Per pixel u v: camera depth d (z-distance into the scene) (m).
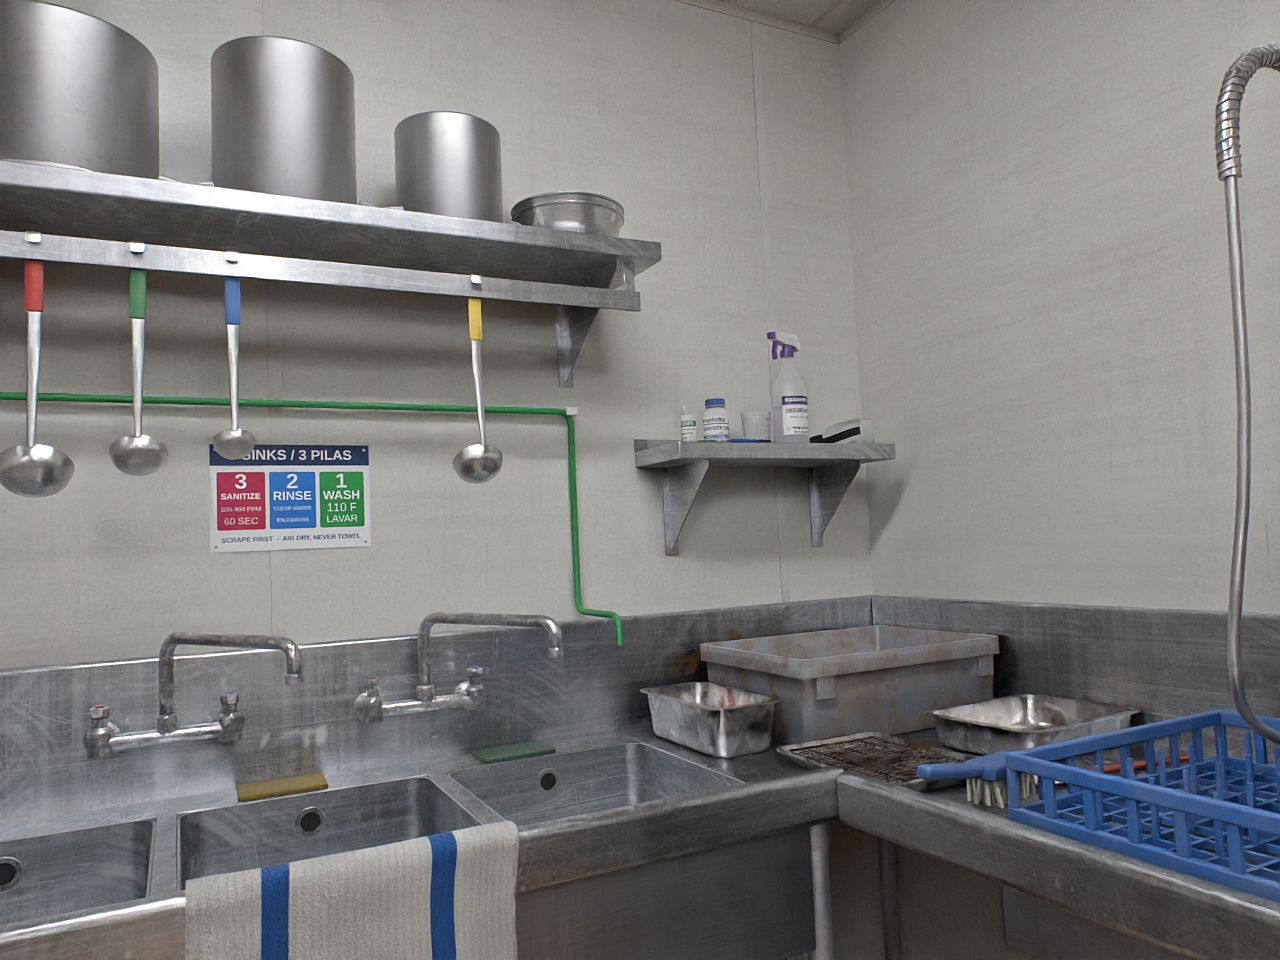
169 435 1.731
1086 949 1.151
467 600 1.967
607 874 1.275
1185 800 1.051
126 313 1.715
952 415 2.218
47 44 1.409
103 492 1.674
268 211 1.532
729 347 2.330
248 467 1.787
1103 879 1.001
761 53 2.456
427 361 1.970
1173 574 1.728
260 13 1.871
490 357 2.036
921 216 2.305
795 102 2.495
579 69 2.198
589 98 2.204
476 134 1.770
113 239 1.616
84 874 1.455
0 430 1.611
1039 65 1.987
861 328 2.511
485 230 1.705
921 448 2.312
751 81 2.432
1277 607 1.565
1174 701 1.657
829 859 2.340
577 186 2.170
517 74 2.123
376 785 1.669
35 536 1.621
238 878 1.035
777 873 1.401
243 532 1.773
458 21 2.067
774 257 2.419
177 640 1.563
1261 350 1.585
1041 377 1.989
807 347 2.444
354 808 1.648
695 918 1.331
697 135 2.339
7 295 1.632
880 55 2.435
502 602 2.002
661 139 2.288
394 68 1.990
